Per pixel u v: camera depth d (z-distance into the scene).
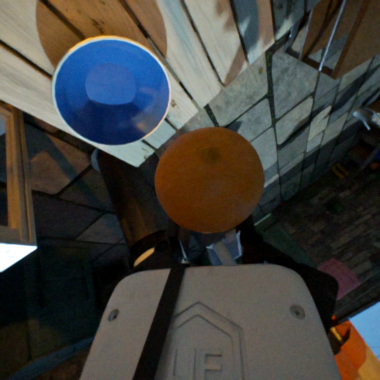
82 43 0.255
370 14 0.951
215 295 0.092
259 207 4.326
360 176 4.760
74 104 0.330
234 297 0.090
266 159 2.663
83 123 0.352
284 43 1.387
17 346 1.335
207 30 0.373
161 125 0.485
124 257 2.707
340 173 4.780
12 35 0.261
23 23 0.258
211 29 0.375
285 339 0.075
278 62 1.488
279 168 3.159
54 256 1.765
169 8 0.320
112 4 0.285
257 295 0.089
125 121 0.405
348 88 2.315
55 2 0.258
